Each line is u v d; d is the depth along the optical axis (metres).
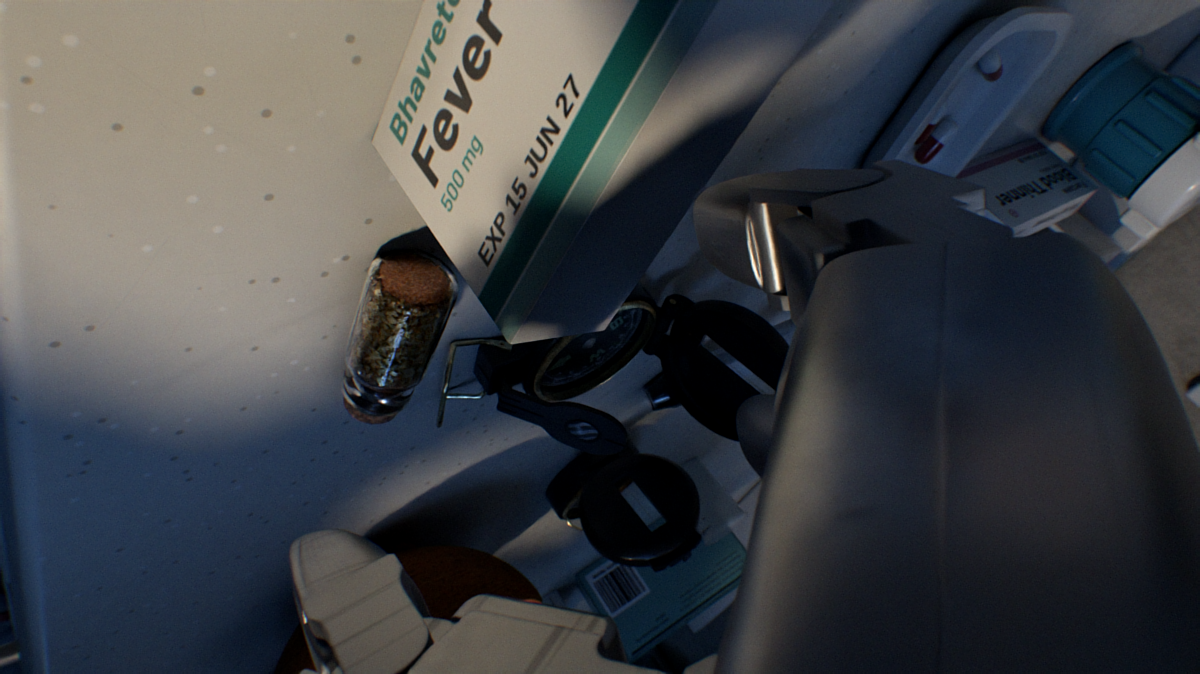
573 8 0.115
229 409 0.198
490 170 0.132
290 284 0.177
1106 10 0.343
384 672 0.090
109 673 0.271
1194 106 0.369
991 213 0.364
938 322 0.073
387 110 0.153
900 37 0.254
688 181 0.128
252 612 0.301
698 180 0.129
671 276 0.290
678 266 0.287
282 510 0.254
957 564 0.054
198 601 0.268
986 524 0.054
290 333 0.189
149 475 0.200
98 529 0.204
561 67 0.118
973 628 0.051
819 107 0.258
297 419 0.219
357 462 0.258
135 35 0.117
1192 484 0.057
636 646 0.566
